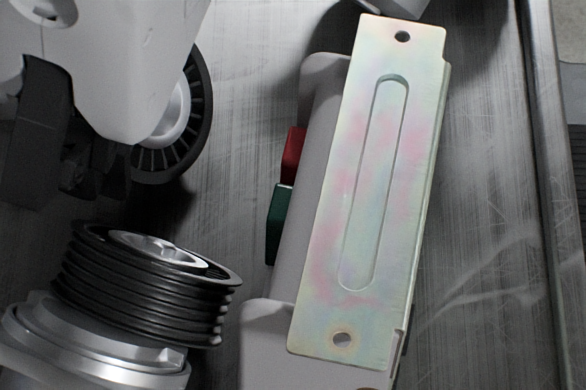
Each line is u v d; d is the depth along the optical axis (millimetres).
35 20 312
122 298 383
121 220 458
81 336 361
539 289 449
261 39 508
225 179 470
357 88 398
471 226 463
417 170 381
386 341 349
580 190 1513
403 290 358
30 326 363
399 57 406
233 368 428
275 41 508
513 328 440
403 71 402
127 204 462
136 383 358
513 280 451
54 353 354
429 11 520
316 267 361
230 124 484
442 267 453
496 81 501
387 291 358
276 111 488
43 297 387
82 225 403
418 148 386
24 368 351
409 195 376
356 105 394
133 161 441
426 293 447
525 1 511
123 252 380
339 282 360
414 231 369
